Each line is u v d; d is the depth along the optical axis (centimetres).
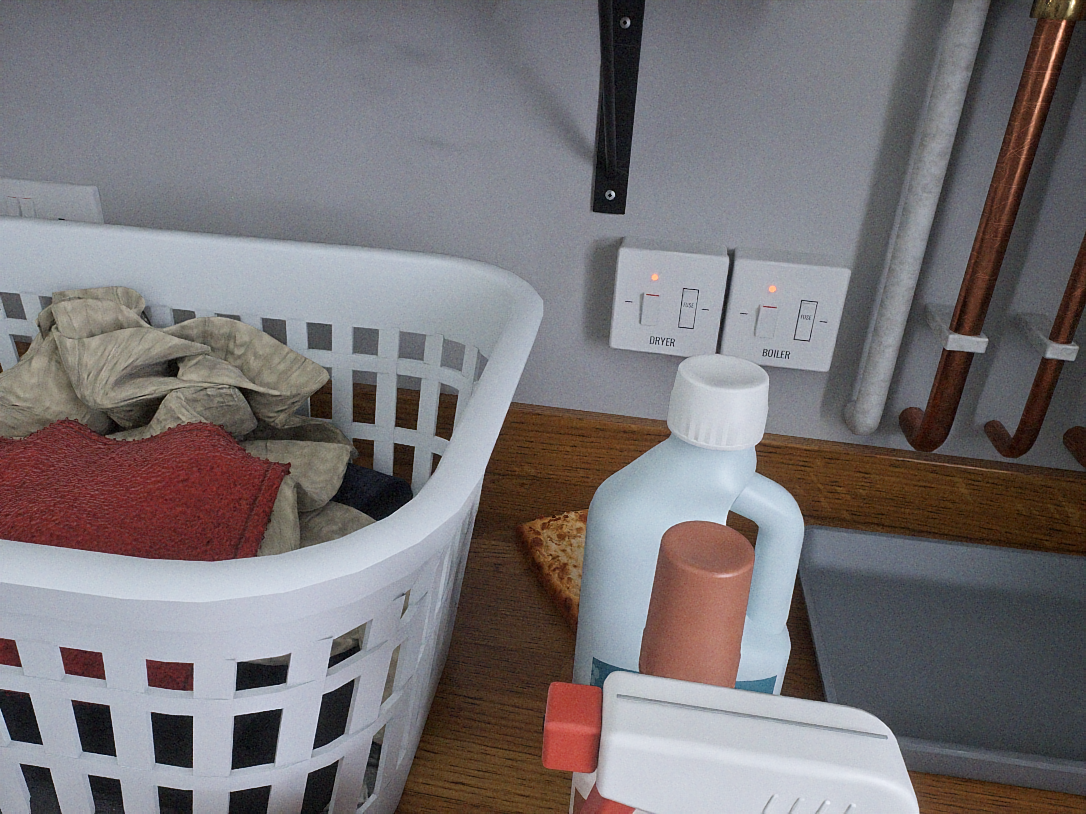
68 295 58.9
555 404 77.0
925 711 55.1
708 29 61.4
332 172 71.1
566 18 62.7
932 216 60.2
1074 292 58.5
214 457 44.6
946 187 63.2
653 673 33.1
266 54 67.7
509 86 65.5
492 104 66.4
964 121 61.1
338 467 54.0
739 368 41.2
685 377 40.1
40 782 37.0
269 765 33.9
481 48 64.7
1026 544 72.8
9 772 35.3
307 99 68.7
